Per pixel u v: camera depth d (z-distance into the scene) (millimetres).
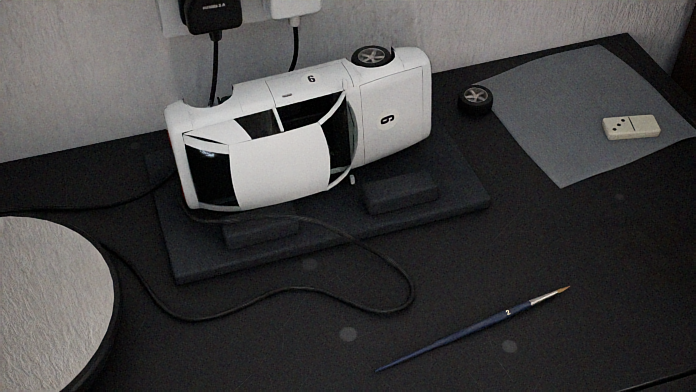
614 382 625
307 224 715
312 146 677
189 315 665
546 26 884
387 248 712
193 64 778
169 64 770
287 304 672
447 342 645
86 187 761
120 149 795
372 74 695
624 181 768
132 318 663
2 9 686
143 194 736
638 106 838
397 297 677
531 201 750
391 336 652
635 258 706
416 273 694
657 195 756
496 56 890
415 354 637
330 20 793
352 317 664
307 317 664
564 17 883
